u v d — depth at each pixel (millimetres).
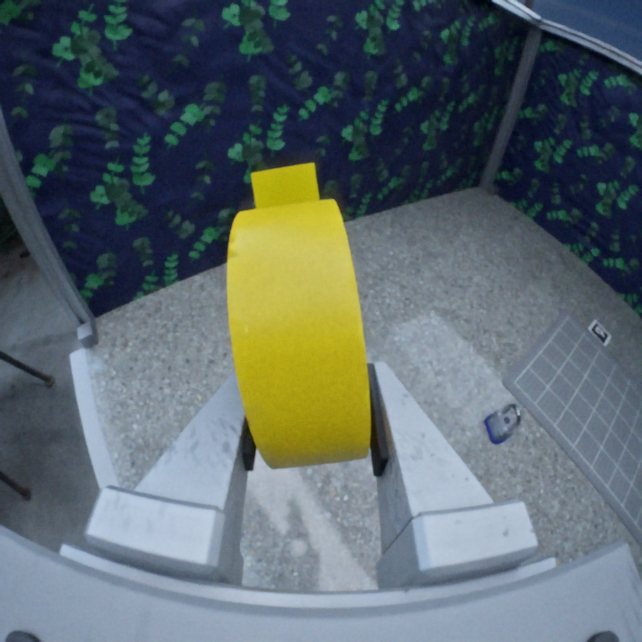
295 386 59
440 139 669
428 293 586
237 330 59
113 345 464
